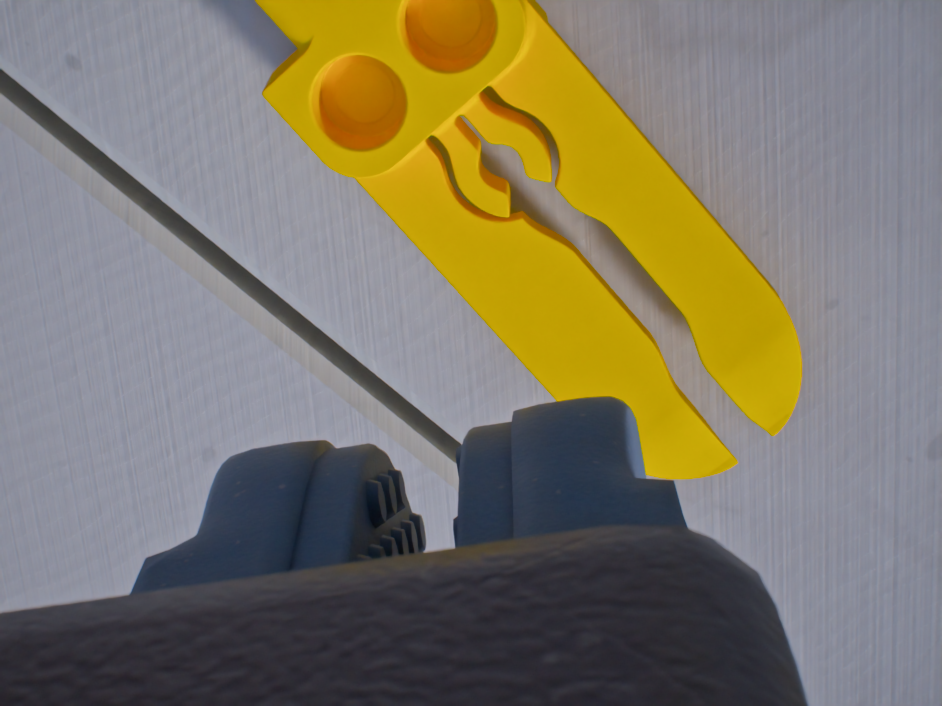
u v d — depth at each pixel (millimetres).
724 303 219
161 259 234
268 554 87
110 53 225
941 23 217
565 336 221
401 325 236
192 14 222
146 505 248
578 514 84
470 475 92
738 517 243
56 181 231
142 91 226
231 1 222
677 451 227
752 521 243
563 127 212
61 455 246
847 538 243
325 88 211
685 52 220
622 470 89
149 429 243
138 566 252
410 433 243
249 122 227
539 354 222
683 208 214
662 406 224
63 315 238
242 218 232
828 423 237
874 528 242
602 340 221
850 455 239
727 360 221
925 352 233
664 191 214
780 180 225
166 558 89
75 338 239
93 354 240
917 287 229
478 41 208
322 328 239
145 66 225
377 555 93
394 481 105
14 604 255
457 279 219
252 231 232
